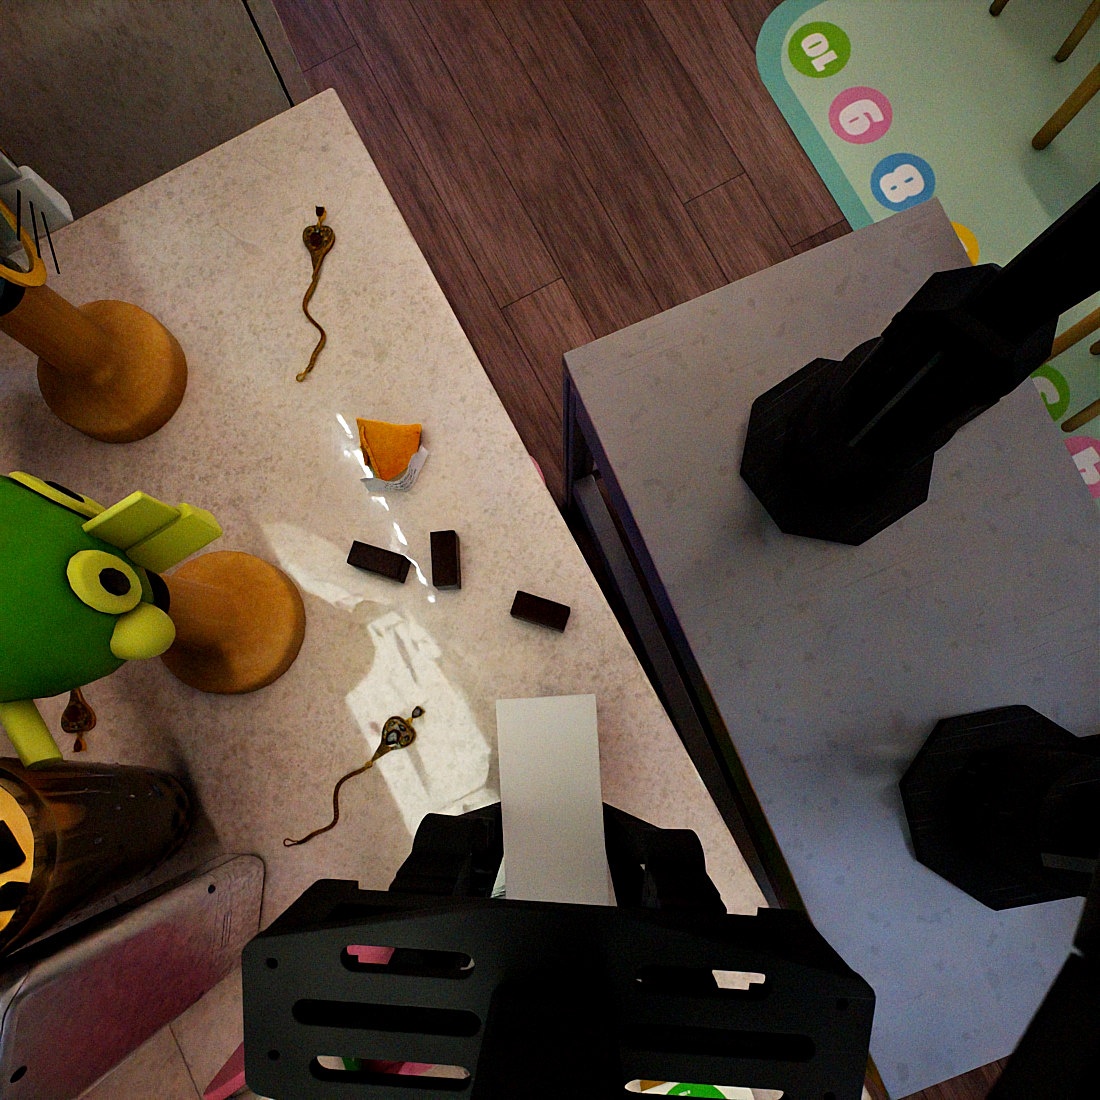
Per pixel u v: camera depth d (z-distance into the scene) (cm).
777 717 41.7
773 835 41.2
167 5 25.6
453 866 12.0
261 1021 9.1
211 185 27.2
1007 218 78.5
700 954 8.7
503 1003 8.4
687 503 43.1
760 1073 8.9
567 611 23.8
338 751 24.9
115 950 16.2
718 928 10.1
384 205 26.7
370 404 26.0
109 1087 20.9
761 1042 10.4
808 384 42.5
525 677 24.8
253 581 24.0
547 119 82.8
